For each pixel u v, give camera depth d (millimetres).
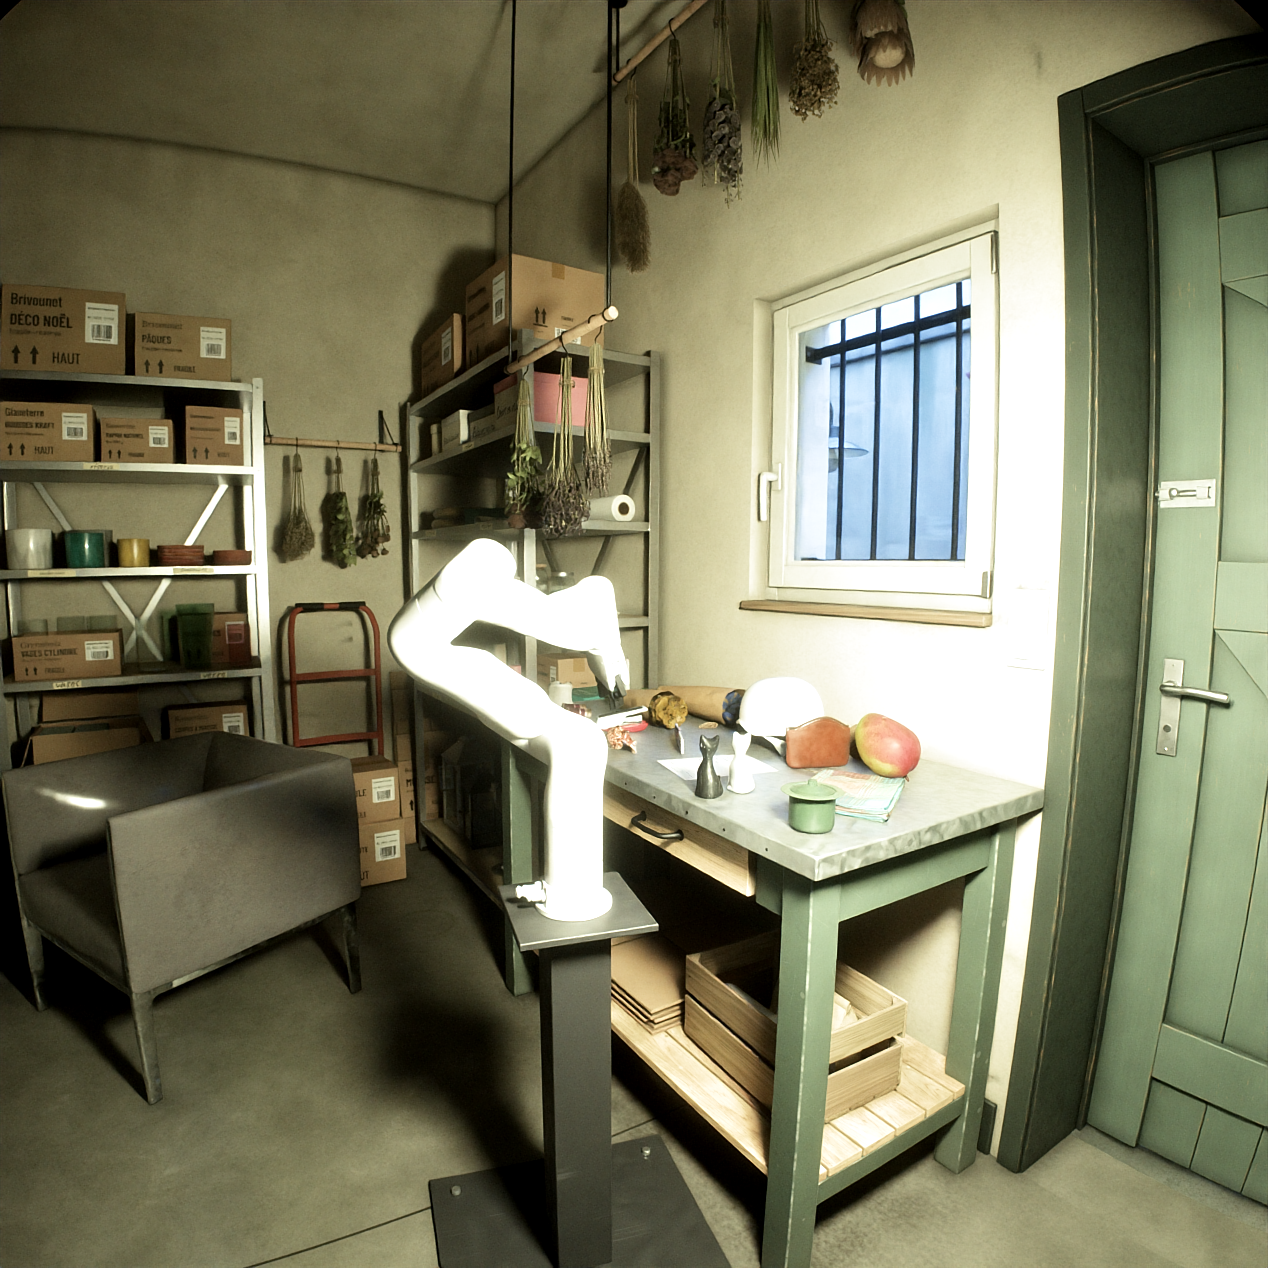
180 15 2014
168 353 2553
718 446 2221
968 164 1464
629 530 2420
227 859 1815
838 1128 1370
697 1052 1615
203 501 3019
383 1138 1612
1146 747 1487
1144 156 1344
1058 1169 1476
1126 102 1176
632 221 2091
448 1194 1444
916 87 1545
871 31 1296
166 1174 1442
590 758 1166
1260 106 1083
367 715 3463
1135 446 1389
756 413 2095
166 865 1678
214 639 2910
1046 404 1381
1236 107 1110
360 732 3192
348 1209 1401
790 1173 1207
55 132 2544
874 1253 1303
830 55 1738
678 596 2435
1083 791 1396
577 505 1830
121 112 2506
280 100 2563
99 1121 1574
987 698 1532
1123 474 1370
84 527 2796
